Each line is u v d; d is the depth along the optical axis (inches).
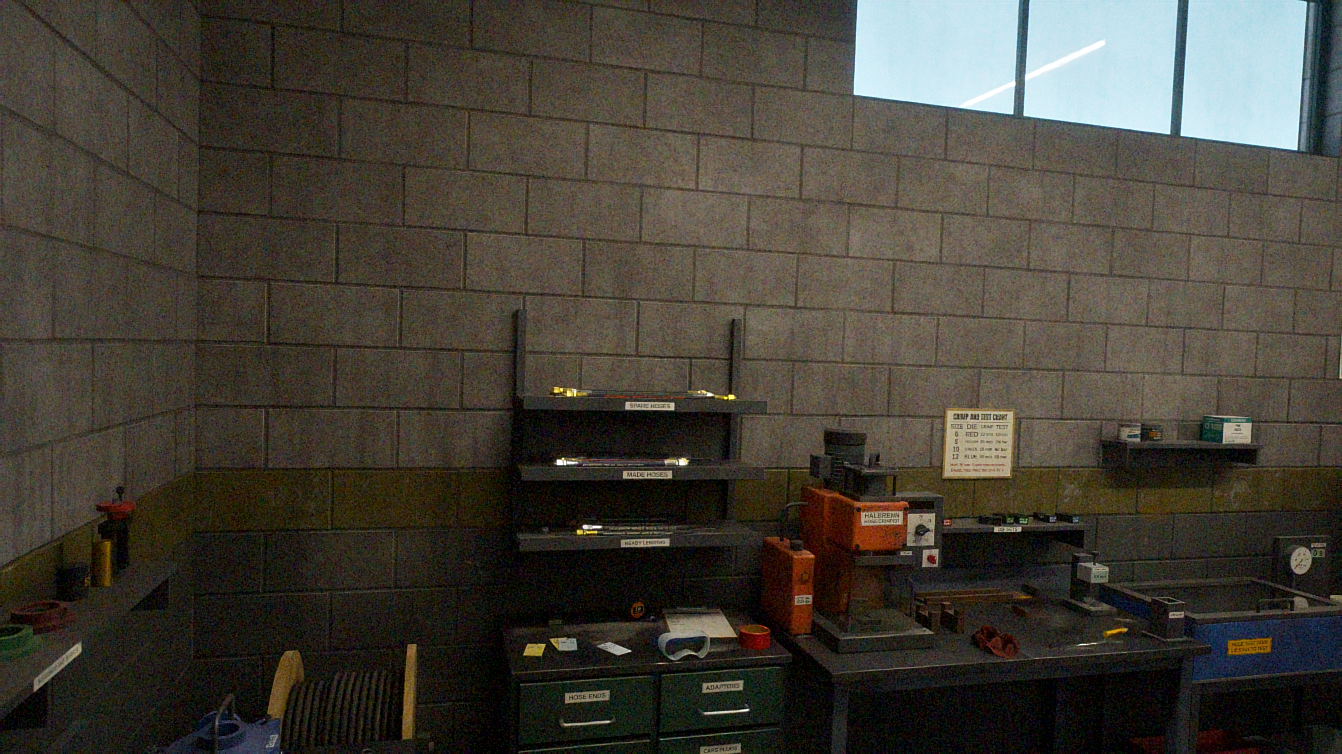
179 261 96.17
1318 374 150.67
